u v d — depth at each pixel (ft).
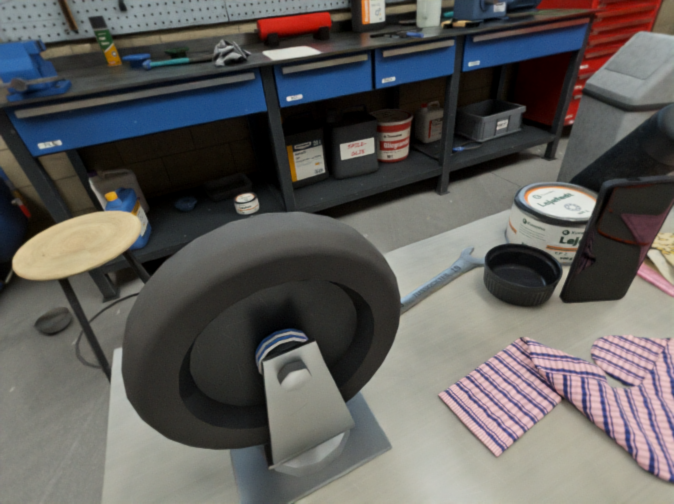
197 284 0.625
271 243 0.659
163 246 5.617
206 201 6.754
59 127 4.232
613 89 5.191
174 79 4.386
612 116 5.230
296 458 0.987
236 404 0.896
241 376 0.852
